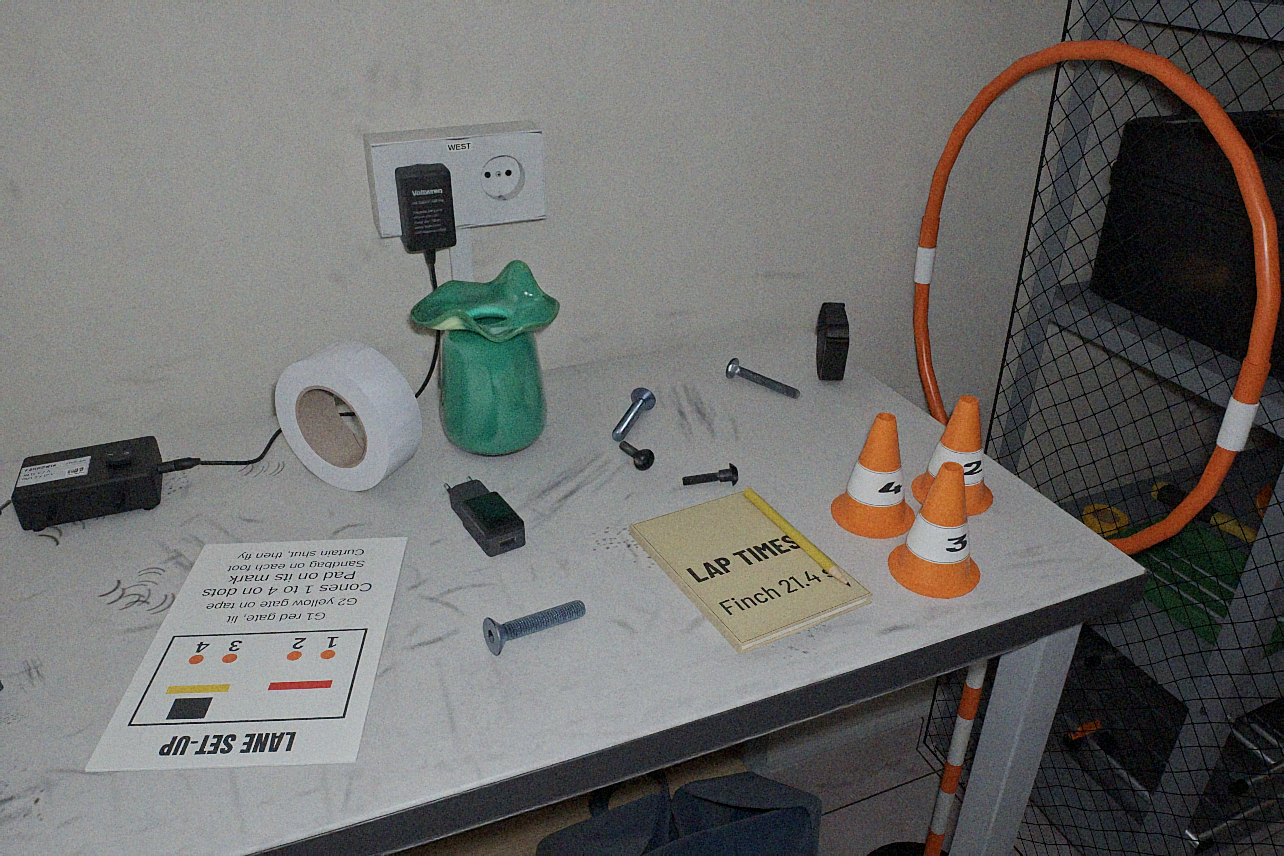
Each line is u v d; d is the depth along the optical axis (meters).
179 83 0.727
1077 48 0.782
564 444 0.812
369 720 0.533
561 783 0.516
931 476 0.728
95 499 0.696
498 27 0.801
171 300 0.797
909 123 1.004
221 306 0.816
